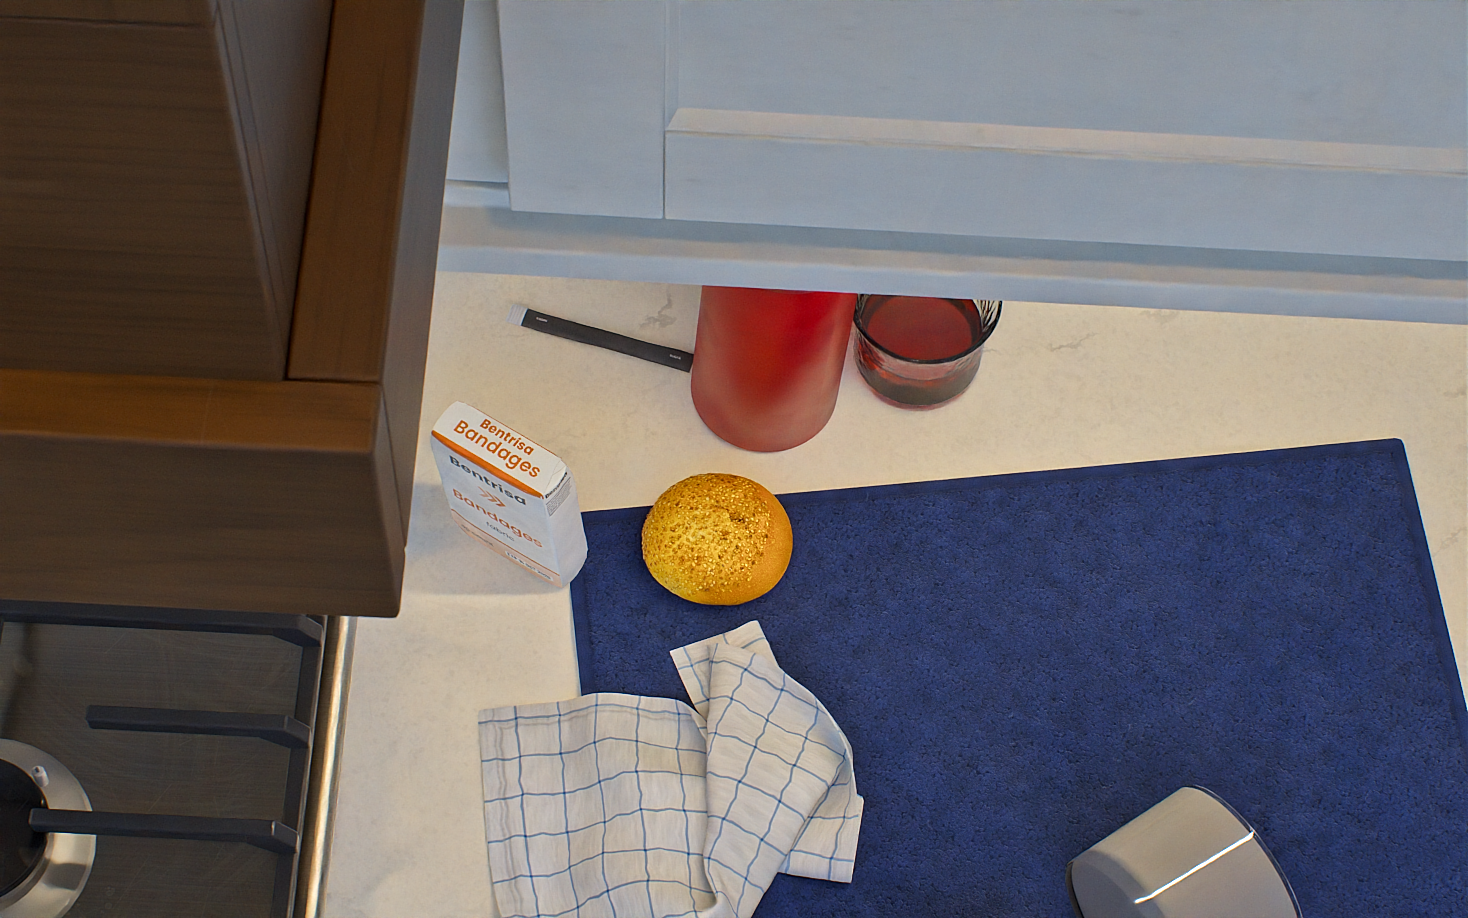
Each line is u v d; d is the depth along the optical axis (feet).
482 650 5.581
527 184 4.022
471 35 3.874
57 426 2.876
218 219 2.673
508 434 5.380
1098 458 5.796
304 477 2.916
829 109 3.908
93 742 5.449
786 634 5.599
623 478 5.745
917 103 3.890
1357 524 5.736
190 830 5.226
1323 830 5.464
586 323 5.890
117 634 5.543
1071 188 3.983
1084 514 5.727
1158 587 5.666
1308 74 3.808
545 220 4.168
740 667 5.507
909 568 5.666
